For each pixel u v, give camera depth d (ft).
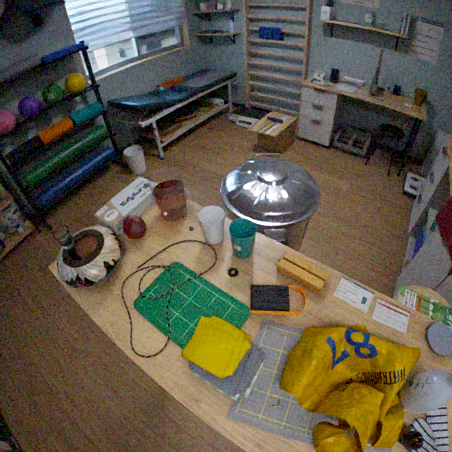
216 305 2.079
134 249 2.540
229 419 1.516
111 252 2.197
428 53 5.773
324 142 8.943
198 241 2.532
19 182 6.301
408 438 1.148
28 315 5.444
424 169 7.768
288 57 8.960
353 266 5.774
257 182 4.161
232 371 1.634
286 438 1.400
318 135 8.905
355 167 8.314
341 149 8.935
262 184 4.117
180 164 9.008
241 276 2.255
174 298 2.145
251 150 9.286
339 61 7.903
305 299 1.967
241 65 10.424
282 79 9.810
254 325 1.955
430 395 1.131
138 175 8.804
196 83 9.567
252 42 9.329
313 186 4.156
